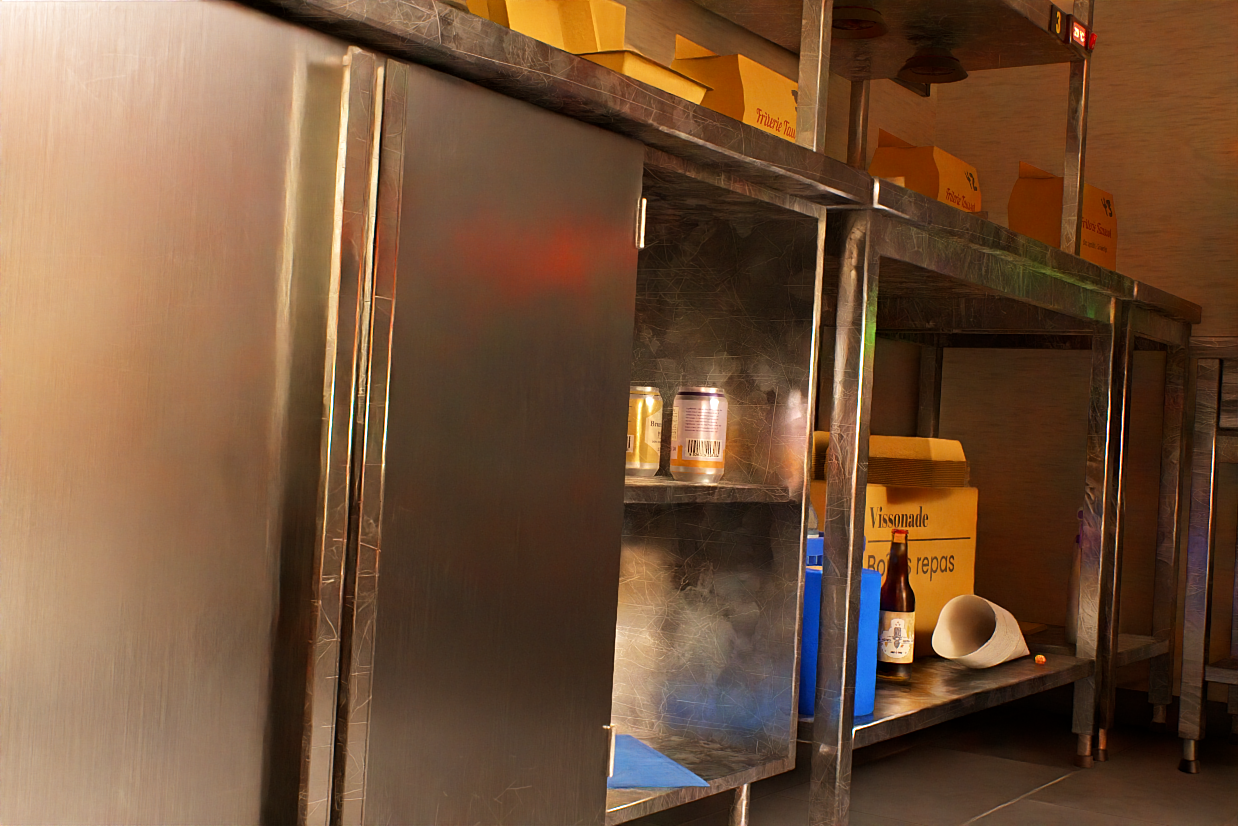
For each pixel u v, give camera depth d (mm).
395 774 1302
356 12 1174
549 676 1477
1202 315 3291
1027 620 3474
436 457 1329
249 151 1142
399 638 1299
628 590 2084
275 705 1186
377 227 1212
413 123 1288
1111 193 3410
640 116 1498
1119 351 2913
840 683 1957
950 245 2203
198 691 1123
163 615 1094
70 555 1029
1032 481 3481
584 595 1519
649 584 2066
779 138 1731
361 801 1223
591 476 1521
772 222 1985
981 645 2667
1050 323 2905
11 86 979
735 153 1652
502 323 1396
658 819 2266
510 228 1400
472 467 1369
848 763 1977
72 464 1027
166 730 1101
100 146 1035
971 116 3599
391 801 1300
